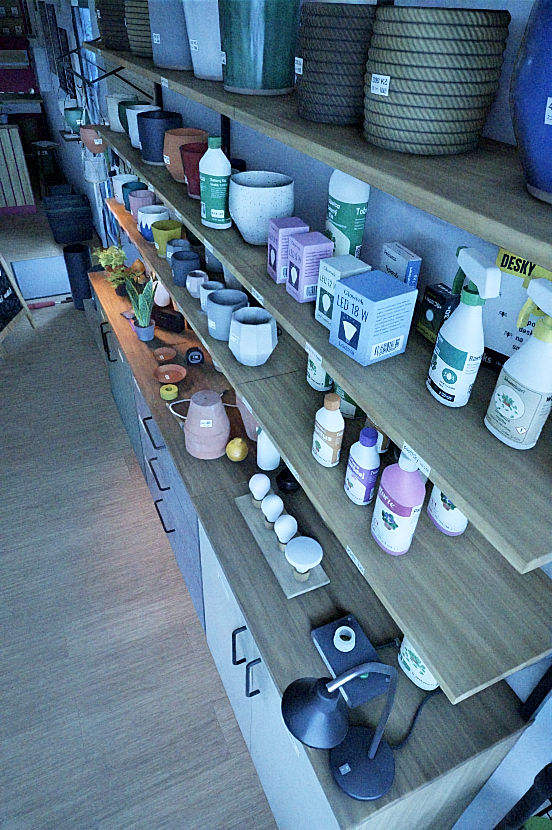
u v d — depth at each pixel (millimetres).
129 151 2091
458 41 663
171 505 2092
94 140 2622
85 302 4150
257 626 1273
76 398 3434
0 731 1879
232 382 1436
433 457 731
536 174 569
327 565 1418
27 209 6202
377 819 1047
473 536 1036
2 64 7306
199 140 1678
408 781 1029
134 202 2321
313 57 864
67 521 2634
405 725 1109
